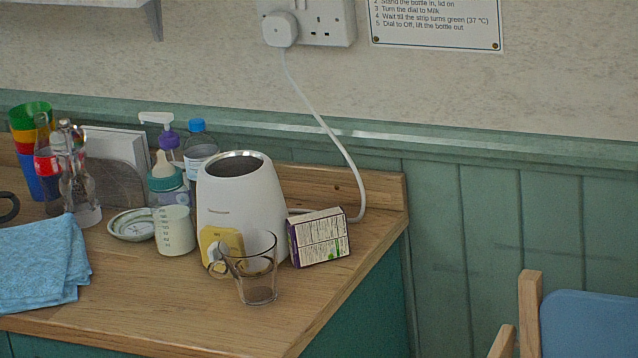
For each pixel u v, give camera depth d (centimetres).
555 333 198.5
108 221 228.3
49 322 201.1
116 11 229.4
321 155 223.9
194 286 205.6
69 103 240.9
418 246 223.3
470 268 220.8
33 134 231.4
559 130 203.5
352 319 208.6
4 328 205.7
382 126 215.3
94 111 238.6
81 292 207.8
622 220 205.3
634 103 196.6
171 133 223.1
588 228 208.4
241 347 189.0
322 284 201.9
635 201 203.1
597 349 196.6
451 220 218.4
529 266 215.8
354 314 209.0
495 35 201.2
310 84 219.0
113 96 237.5
